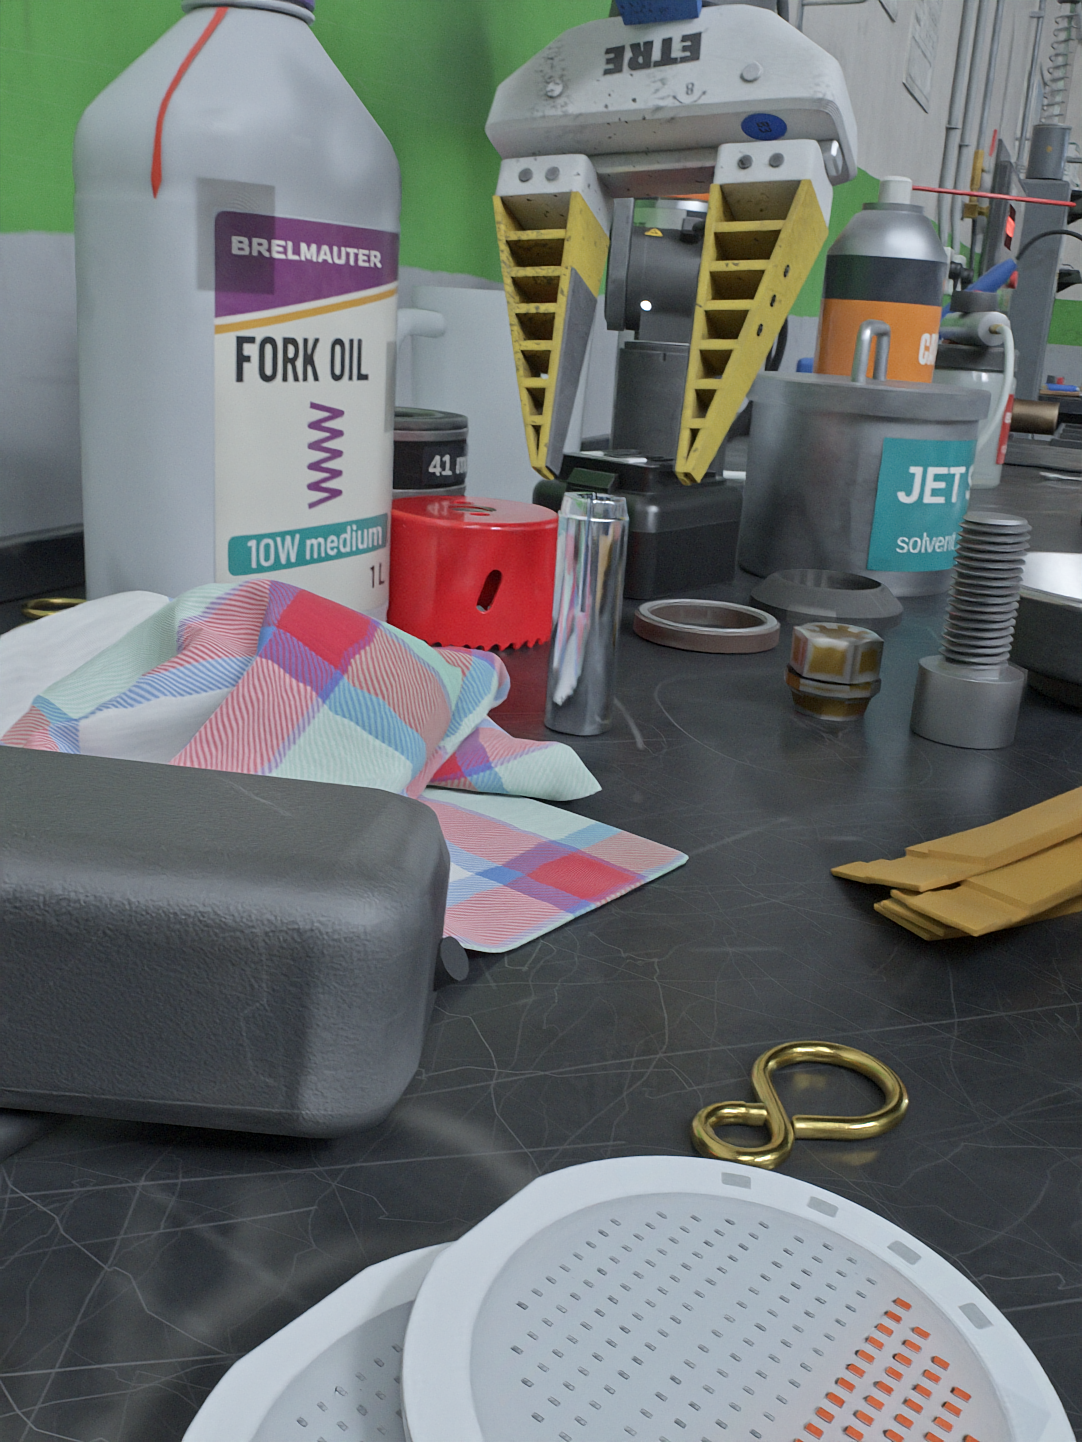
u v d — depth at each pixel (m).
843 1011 0.225
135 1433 0.132
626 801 0.316
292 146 0.350
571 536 0.347
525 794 0.308
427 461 0.494
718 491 0.568
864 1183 0.180
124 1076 0.158
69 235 0.505
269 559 0.377
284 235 0.354
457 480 0.510
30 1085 0.159
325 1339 0.126
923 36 2.149
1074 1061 0.214
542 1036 0.211
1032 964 0.247
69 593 0.487
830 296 0.701
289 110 0.350
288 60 0.354
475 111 0.788
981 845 0.266
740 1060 0.208
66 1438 0.131
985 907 0.245
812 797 0.327
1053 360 6.370
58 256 0.501
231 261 0.344
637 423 0.763
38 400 0.506
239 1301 0.151
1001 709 0.372
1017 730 0.395
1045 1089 0.205
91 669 0.295
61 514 0.528
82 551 0.497
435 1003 0.219
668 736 0.367
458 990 0.224
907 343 0.689
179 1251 0.158
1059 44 3.276
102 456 0.366
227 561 0.368
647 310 0.747
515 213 0.395
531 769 0.305
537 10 0.840
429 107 0.738
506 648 0.450
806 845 0.297
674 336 0.751
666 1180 0.142
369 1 0.664
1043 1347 0.152
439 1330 0.119
